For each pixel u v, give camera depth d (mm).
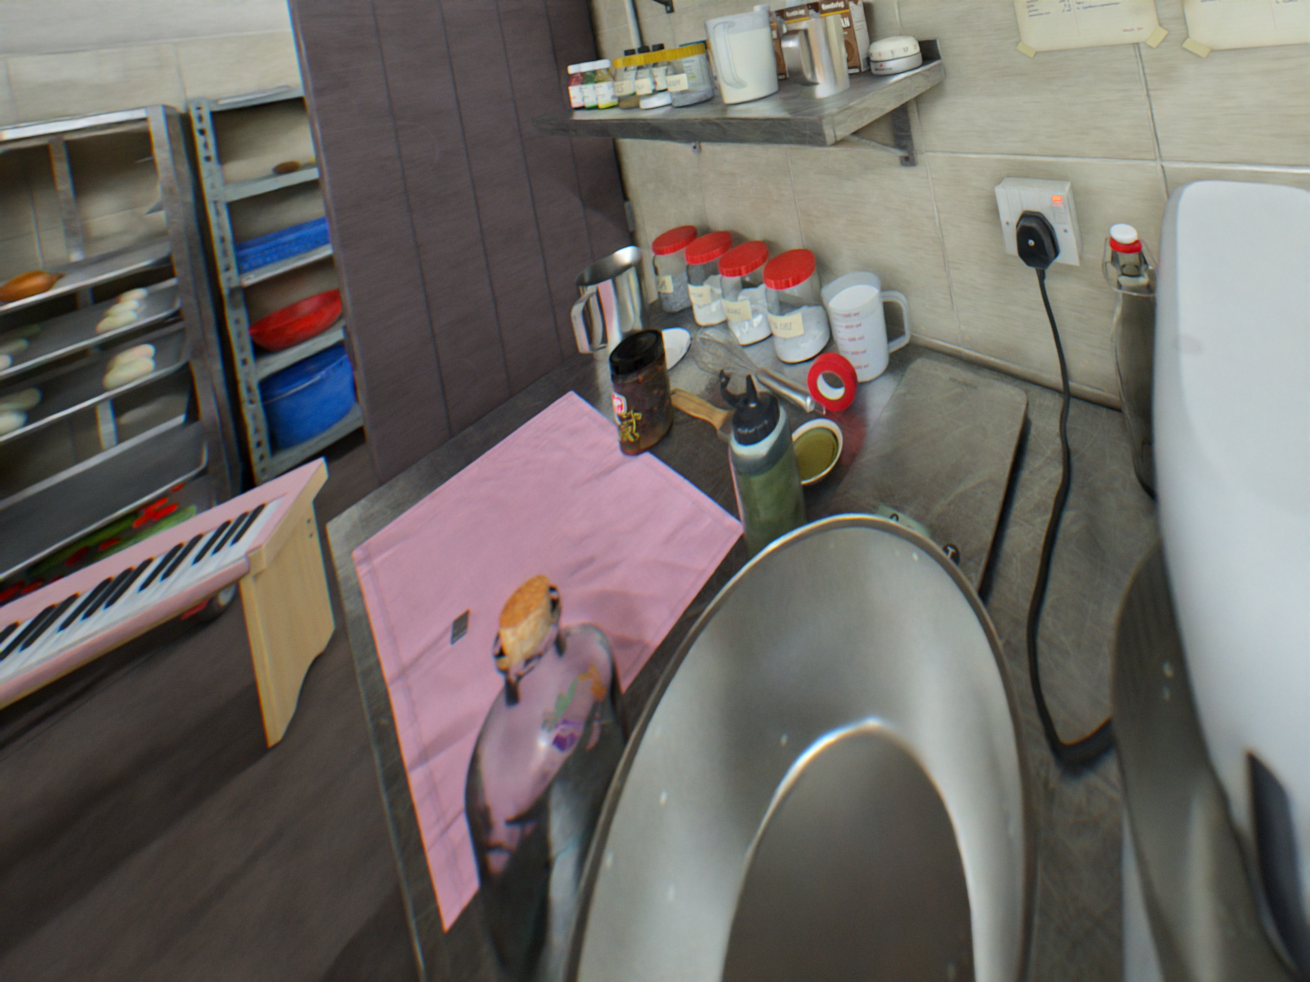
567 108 1100
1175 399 193
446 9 948
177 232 1313
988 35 584
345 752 952
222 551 999
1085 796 290
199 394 1300
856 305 671
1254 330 217
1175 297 248
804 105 474
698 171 994
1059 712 324
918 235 678
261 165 1829
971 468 483
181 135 1644
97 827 912
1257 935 211
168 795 938
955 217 639
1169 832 221
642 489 545
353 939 737
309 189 1916
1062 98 540
